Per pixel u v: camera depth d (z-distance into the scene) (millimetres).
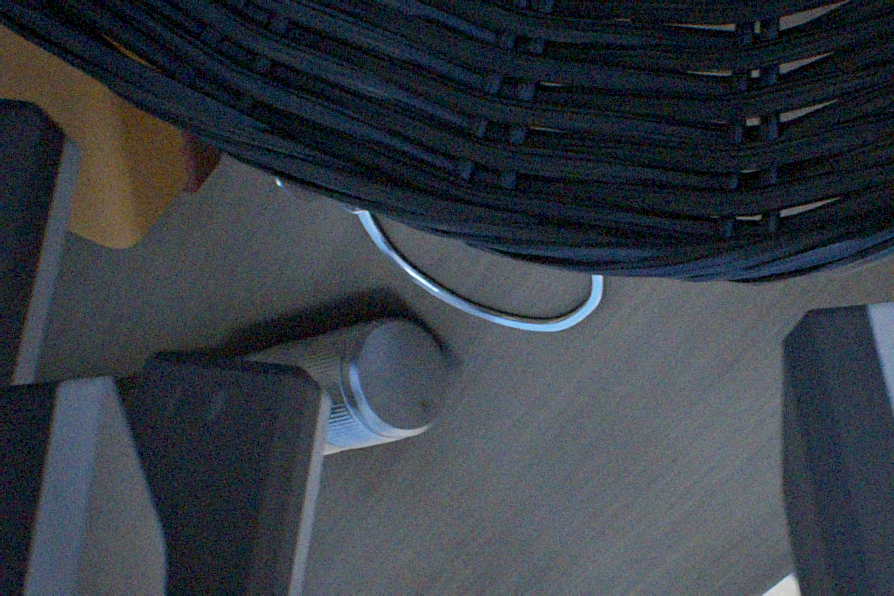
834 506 144
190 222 515
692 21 336
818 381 152
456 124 357
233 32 358
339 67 357
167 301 547
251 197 496
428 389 501
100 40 358
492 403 517
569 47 351
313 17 357
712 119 333
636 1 343
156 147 459
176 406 258
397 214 354
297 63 358
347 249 495
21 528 144
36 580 140
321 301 516
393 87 357
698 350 466
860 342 154
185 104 358
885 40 312
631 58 342
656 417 492
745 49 330
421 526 577
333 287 509
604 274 341
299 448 255
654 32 341
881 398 149
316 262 504
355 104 358
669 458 502
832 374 151
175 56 364
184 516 252
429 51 357
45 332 586
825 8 377
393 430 493
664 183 339
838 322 155
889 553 139
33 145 202
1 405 153
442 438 539
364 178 354
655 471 509
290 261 509
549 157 346
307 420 257
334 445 510
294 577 253
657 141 338
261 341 542
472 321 495
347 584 622
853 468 145
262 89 359
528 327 484
